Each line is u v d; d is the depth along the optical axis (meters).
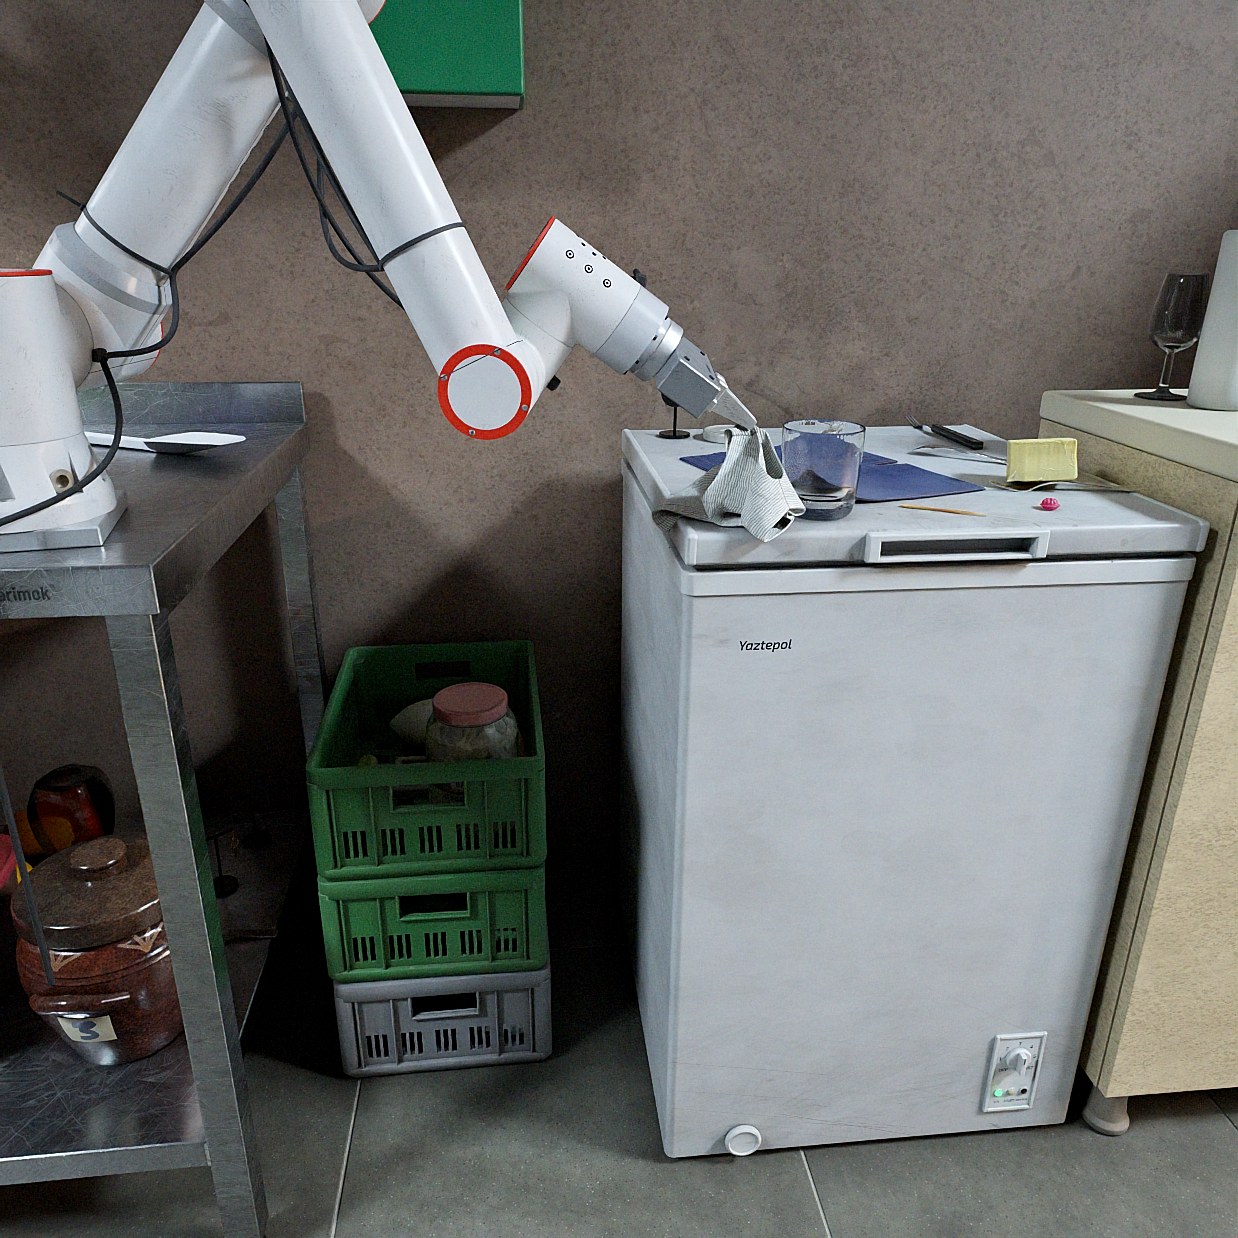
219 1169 1.080
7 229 1.352
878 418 1.584
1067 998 1.233
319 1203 1.214
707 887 1.111
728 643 1.003
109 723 1.629
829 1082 1.241
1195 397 1.199
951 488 1.124
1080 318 1.561
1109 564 1.015
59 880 1.117
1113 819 1.139
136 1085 1.136
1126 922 1.202
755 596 0.987
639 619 1.343
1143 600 1.038
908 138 1.436
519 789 1.252
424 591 1.605
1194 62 1.442
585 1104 1.354
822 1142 1.278
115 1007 1.084
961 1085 1.268
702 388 0.896
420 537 1.572
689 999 1.167
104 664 1.591
